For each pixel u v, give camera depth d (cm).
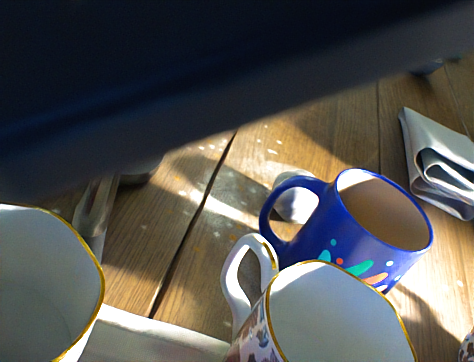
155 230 38.3
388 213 39.0
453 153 57.6
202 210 42.2
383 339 27.7
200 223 40.9
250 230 42.8
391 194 38.3
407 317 42.8
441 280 49.0
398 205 38.2
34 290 25.5
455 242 55.5
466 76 111.8
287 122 59.8
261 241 27.9
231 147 50.9
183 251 37.9
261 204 46.1
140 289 33.8
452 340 43.0
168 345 31.3
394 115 75.7
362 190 38.8
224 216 42.8
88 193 27.6
